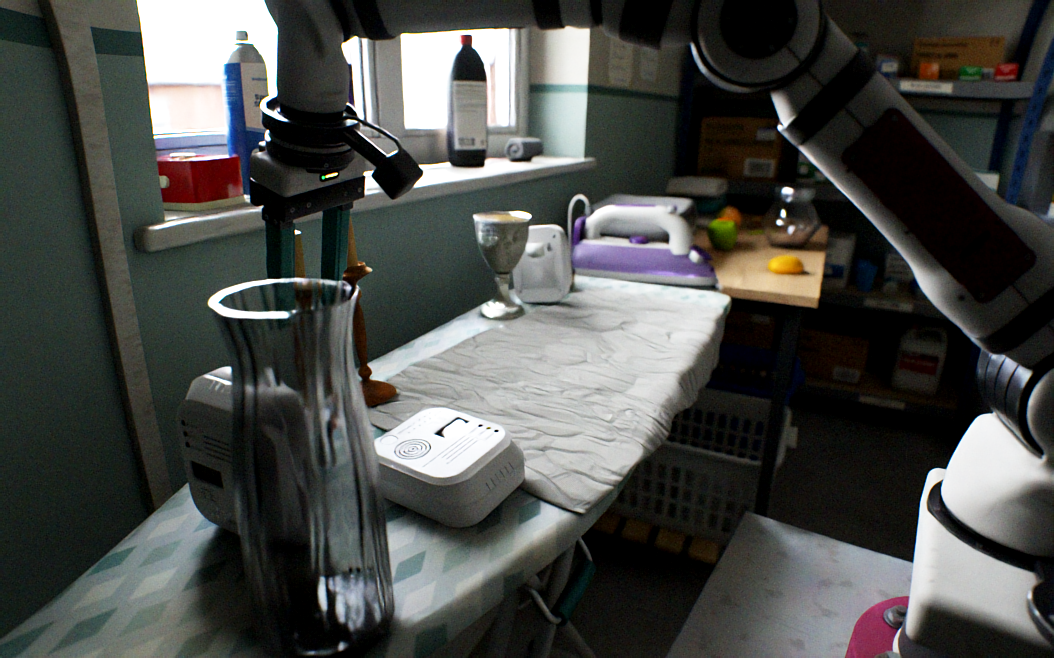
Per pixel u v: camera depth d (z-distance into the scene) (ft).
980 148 7.999
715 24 1.110
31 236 1.695
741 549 2.233
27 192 1.668
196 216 2.189
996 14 7.525
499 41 5.204
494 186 3.947
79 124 1.719
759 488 4.833
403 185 1.430
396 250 3.249
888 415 8.781
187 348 2.236
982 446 1.372
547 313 3.143
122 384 1.996
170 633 1.175
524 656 4.772
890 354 9.255
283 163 1.474
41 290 1.741
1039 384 1.171
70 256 1.803
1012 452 1.279
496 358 2.555
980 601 1.144
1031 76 7.557
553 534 1.508
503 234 2.894
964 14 7.647
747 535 2.309
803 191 5.418
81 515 1.944
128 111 1.890
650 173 7.535
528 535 1.496
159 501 2.156
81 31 1.680
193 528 1.490
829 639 1.833
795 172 9.083
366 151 1.455
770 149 8.103
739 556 2.197
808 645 1.813
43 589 1.869
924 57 7.455
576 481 1.706
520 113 5.386
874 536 6.195
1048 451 1.204
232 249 2.347
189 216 2.166
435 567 1.387
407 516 1.558
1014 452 1.274
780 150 8.058
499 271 3.033
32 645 1.143
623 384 2.330
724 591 2.032
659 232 4.597
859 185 1.184
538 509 1.594
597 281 3.807
